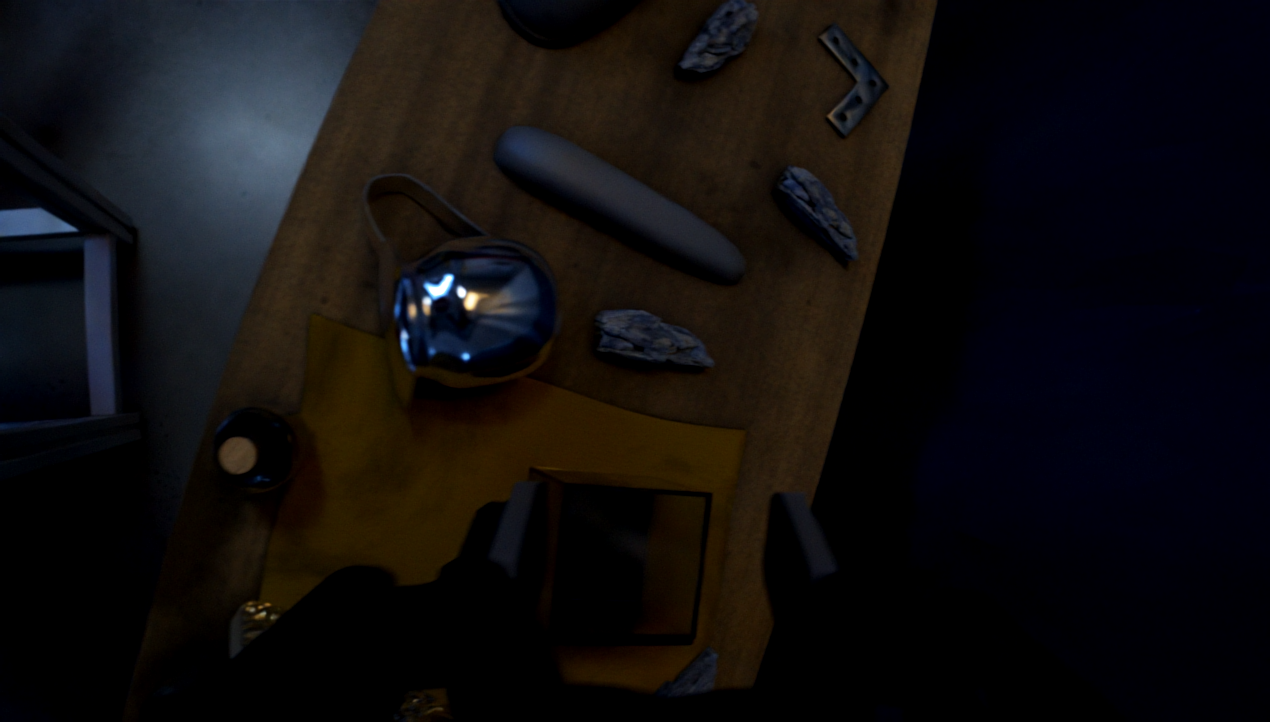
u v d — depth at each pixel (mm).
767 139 516
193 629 384
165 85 1075
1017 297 695
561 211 466
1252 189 465
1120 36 682
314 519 409
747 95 513
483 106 454
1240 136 470
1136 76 595
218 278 1096
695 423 488
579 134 472
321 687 106
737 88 510
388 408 426
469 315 369
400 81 438
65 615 987
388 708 126
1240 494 405
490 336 375
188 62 1088
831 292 526
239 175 1111
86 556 1002
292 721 99
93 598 1004
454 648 113
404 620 125
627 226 462
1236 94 476
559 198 455
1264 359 454
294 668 103
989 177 720
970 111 872
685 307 490
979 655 113
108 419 874
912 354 834
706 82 503
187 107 1087
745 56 514
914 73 563
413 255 437
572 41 469
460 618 119
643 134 486
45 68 1010
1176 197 525
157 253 1066
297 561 404
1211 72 506
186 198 1083
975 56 894
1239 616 388
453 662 116
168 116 1076
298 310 414
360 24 1181
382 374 425
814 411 517
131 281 1051
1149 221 551
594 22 469
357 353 421
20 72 996
